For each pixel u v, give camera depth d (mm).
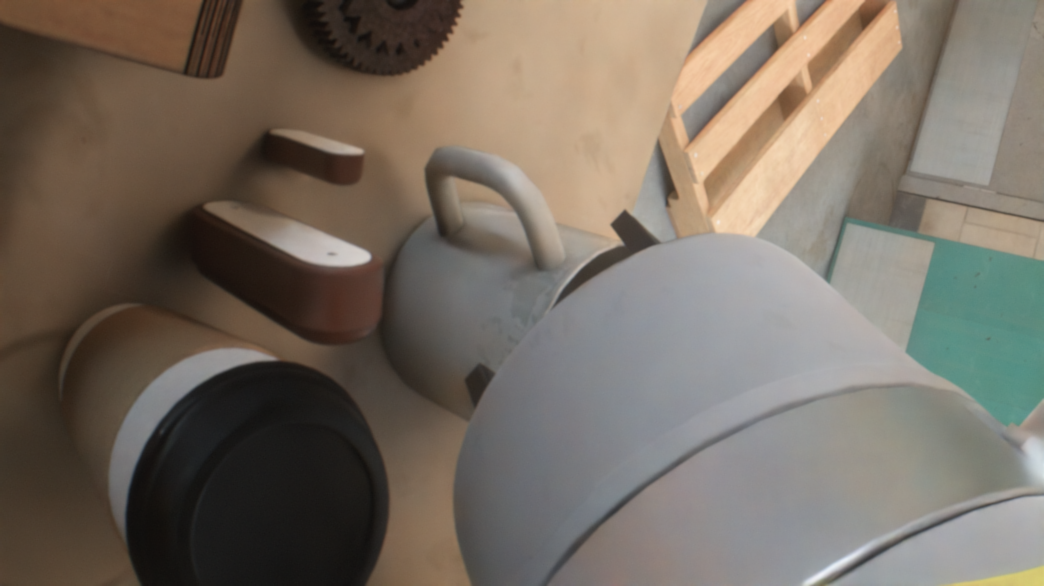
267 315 178
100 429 132
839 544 70
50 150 152
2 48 134
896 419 86
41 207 151
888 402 89
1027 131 2537
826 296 122
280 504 145
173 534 119
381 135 260
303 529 151
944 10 2656
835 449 80
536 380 108
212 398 134
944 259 2171
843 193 2249
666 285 116
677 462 78
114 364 143
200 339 154
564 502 94
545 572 73
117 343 150
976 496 78
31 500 149
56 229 156
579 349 109
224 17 143
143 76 175
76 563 162
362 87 249
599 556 71
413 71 268
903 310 2160
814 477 76
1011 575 69
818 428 82
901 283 2181
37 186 149
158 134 182
